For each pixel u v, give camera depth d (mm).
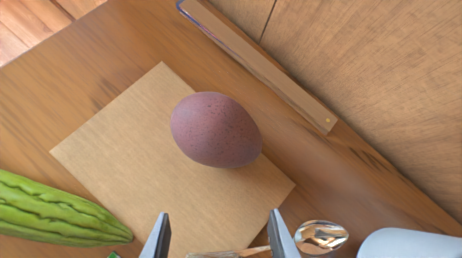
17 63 226
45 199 173
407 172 277
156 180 215
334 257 227
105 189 206
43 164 208
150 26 258
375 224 242
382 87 218
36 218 167
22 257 189
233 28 274
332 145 257
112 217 194
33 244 192
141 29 255
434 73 179
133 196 208
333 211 239
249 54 255
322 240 224
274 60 273
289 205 233
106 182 208
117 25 252
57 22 1025
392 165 263
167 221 122
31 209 167
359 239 236
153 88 236
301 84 271
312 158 249
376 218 244
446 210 279
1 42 966
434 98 193
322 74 258
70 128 218
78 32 243
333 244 219
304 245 224
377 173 257
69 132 217
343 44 214
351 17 192
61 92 225
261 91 260
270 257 218
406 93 206
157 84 238
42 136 213
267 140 246
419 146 238
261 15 258
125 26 253
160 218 121
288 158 245
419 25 164
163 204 211
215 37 263
